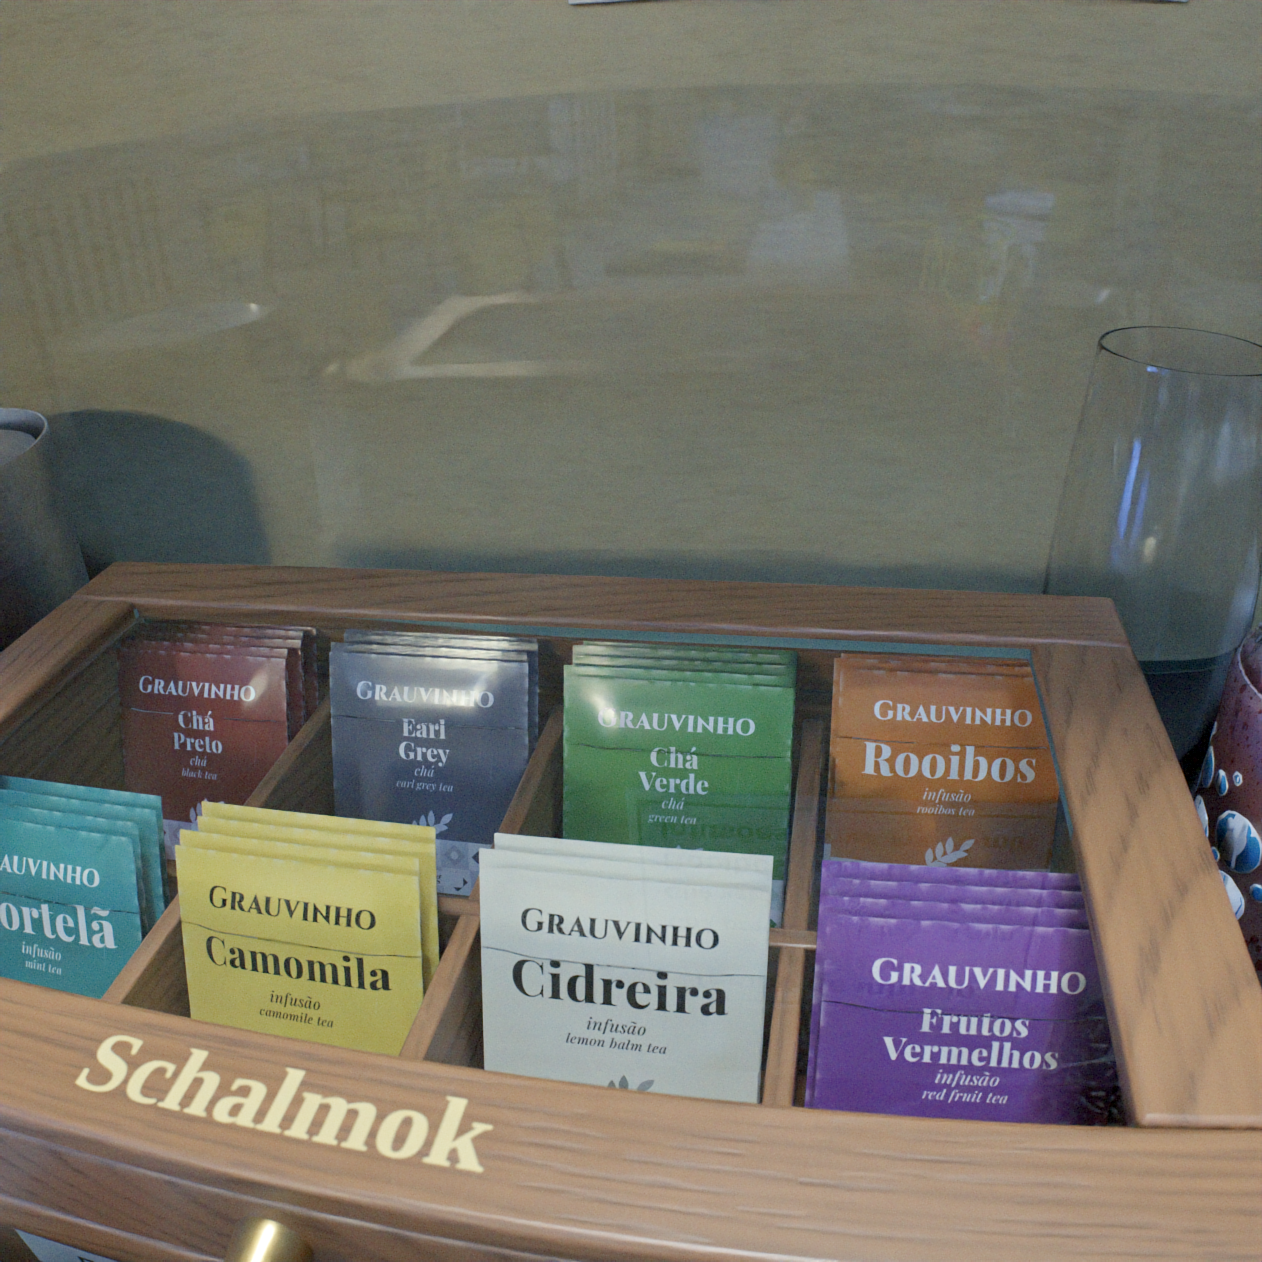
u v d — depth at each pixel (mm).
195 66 361
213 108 369
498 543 447
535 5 338
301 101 364
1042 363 376
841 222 362
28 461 342
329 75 358
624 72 346
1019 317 369
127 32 357
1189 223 342
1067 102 329
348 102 362
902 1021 213
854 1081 218
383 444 431
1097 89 325
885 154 348
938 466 402
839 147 349
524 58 348
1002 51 324
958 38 325
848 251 367
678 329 390
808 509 419
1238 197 334
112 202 392
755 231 368
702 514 427
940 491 407
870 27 327
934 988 211
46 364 433
